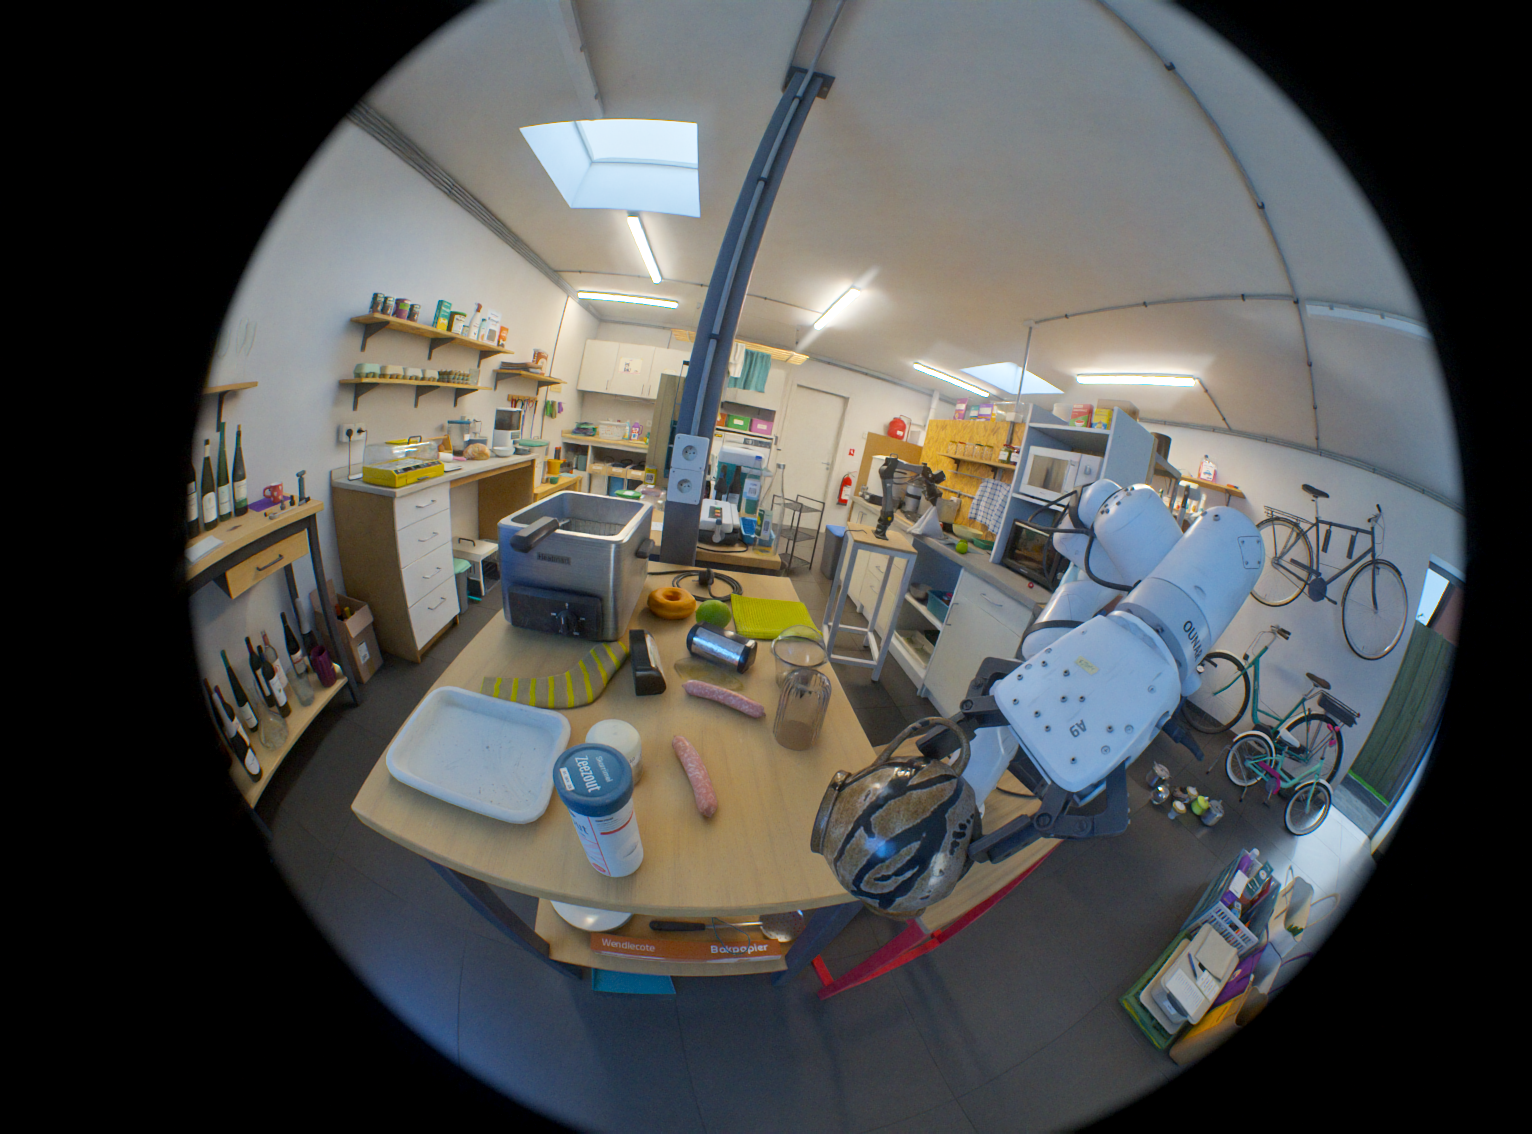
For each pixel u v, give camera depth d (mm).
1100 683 177
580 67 350
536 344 2605
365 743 540
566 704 392
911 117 747
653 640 554
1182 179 452
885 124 813
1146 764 1537
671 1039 277
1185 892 608
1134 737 142
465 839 165
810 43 442
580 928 375
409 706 842
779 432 5180
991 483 2463
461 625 1474
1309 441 1189
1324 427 909
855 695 2014
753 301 3188
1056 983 449
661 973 361
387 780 151
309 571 556
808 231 1773
